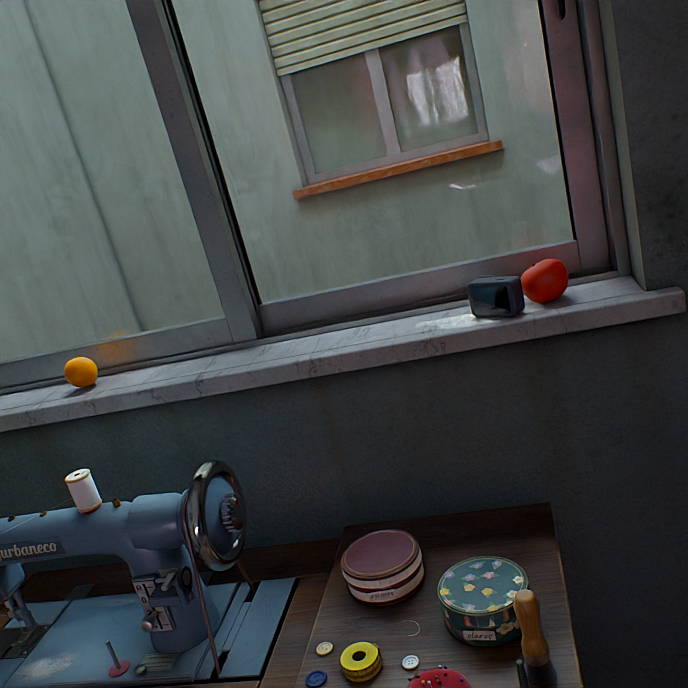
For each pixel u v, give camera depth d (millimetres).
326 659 786
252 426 1079
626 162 878
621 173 926
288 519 1129
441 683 661
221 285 1110
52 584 1135
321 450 1072
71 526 870
